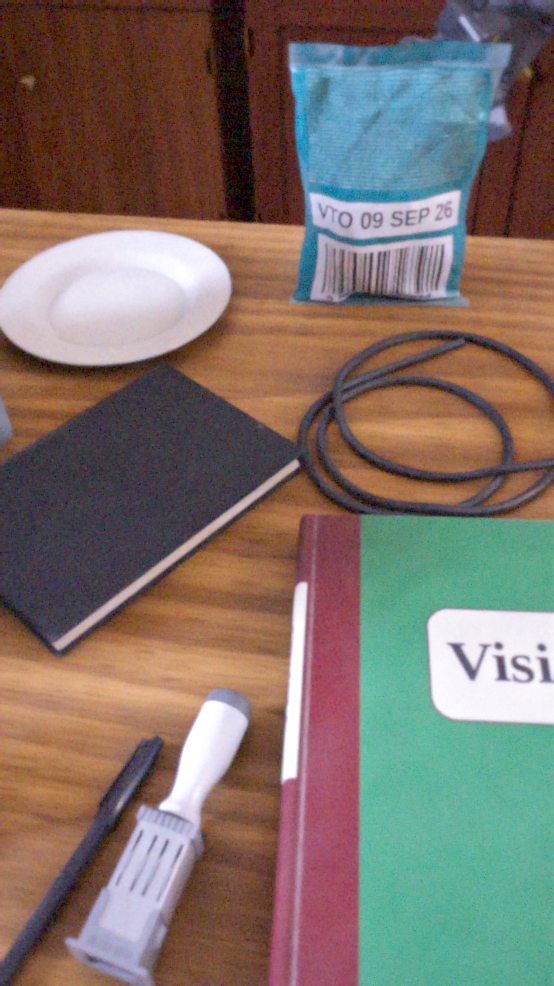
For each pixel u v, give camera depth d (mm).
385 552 503
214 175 1872
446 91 597
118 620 511
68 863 406
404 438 608
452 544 505
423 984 350
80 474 570
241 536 552
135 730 462
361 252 673
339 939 362
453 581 487
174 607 516
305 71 598
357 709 435
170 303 723
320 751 420
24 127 1885
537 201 1739
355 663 453
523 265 750
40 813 433
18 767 450
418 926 365
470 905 369
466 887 374
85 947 363
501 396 635
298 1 1560
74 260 756
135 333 696
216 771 422
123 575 511
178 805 406
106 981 380
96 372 672
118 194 1954
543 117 1622
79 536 533
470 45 579
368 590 485
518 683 441
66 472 572
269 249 784
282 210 1861
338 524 519
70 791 440
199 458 576
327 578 491
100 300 730
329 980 352
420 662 452
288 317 712
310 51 590
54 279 742
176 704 472
